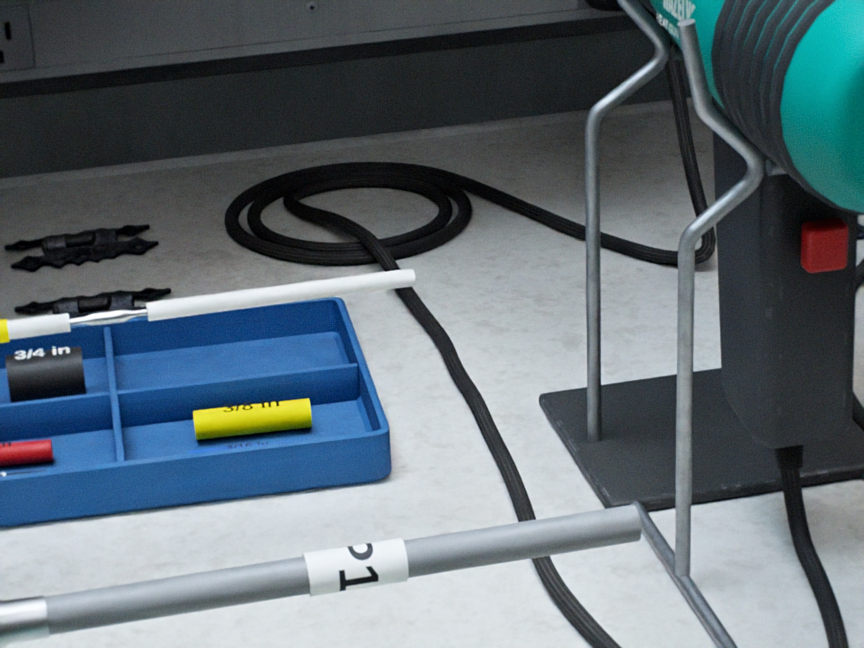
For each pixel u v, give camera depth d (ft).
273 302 2.346
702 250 3.151
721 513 2.519
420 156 3.660
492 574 2.415
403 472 2.640
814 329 2.291
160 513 2.571
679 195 3.449
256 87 3.700
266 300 2.342
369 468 2.603
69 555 2.489
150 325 2.925
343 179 3.522
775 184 2.220
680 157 3.607
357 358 2.783
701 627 2.300
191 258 3.288
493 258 3.242
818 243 2.211
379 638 2.305
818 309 2.283
